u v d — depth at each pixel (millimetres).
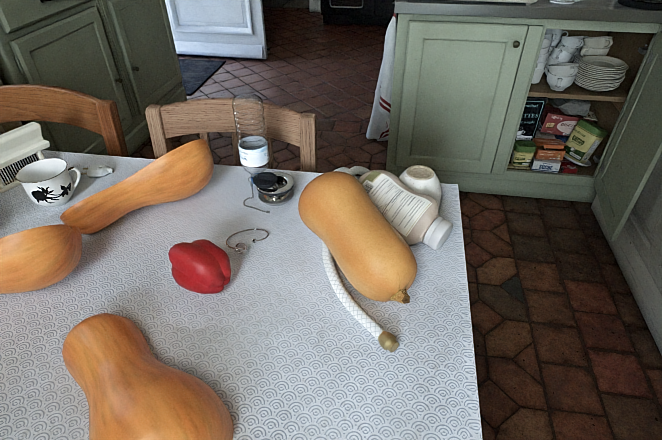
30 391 536
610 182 1821
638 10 1545
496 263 1799
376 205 733
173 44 2823
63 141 1978
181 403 454
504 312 1600
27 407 519
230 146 2580
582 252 1846
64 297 654
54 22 1882
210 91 3225
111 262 712
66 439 490
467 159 2049
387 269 581
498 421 1285
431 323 611
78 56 2025
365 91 3196
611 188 1799
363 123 2796
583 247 1869
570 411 1309
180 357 572
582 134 2019
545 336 1517
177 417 441
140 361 520
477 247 1875
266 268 698
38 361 569
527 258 1821
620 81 1825
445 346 581
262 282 675
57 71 1912
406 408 515
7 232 774
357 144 2585
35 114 1055
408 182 778
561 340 1504
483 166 2051
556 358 1449
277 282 674
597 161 1986
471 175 2116
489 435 1254
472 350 575
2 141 837
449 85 1850
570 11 1582
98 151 2218
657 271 1528
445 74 1824
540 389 1363
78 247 653
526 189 2126
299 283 672
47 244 596
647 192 1642
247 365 562
